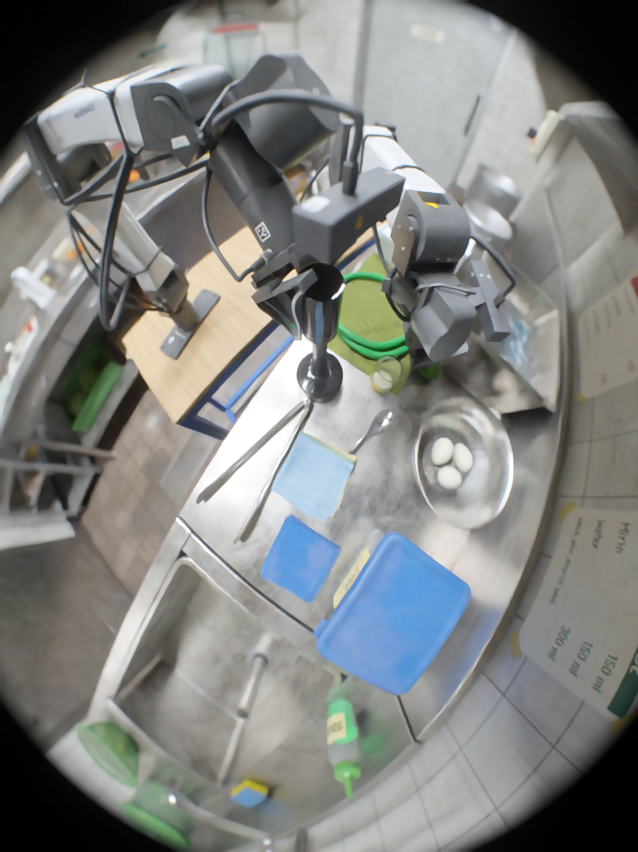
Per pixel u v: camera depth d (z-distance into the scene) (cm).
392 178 11.6
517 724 9.5
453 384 44.0
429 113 80.5
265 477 38.9
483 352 31.5
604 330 22.5
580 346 28.8
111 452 111.5
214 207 90.0
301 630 33.0
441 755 13.0
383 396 42.9
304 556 35.1
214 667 49.6
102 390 94.4
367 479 39.3
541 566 21.2
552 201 52.0
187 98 5.7
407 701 23.1
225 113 6.6
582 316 29.4
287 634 32.7
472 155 85.9
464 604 25.2
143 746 20.5
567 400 28.1
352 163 8.3
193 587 52.5
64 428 99.1
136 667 33.8
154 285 28.5
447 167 109.8
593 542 15.0
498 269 37.6
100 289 14.1
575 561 16.4
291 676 46.5
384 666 23.4
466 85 49.1
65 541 80.6
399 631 24.7
